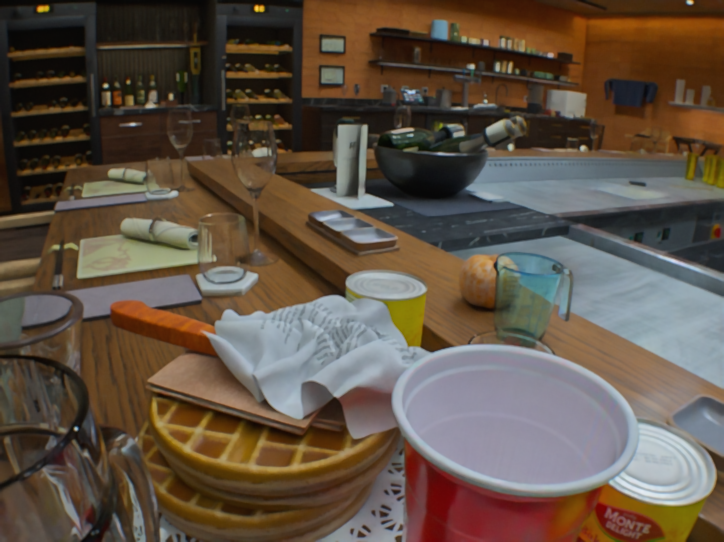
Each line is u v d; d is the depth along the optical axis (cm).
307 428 29.2
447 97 562.3
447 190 143.9
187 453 27.4
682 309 81.8
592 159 232.9
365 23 514.2
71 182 152.4
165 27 422.2
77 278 72.9
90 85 362.7
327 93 522.2
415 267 68.5
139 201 122.3
